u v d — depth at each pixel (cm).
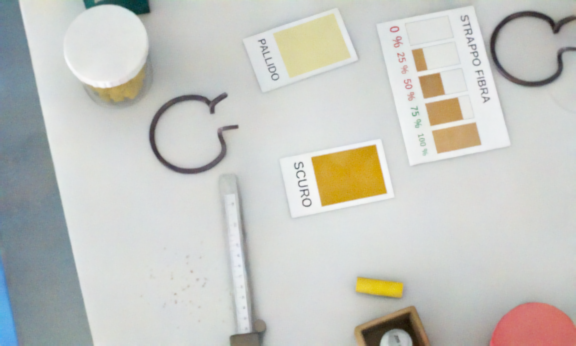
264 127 130.1
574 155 128.9
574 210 127.4
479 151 128.9
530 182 128.2
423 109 130.1
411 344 120.0
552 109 130.2
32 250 219.7
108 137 130.1
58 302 217.2
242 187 128.5
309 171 128.6
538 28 132.6
